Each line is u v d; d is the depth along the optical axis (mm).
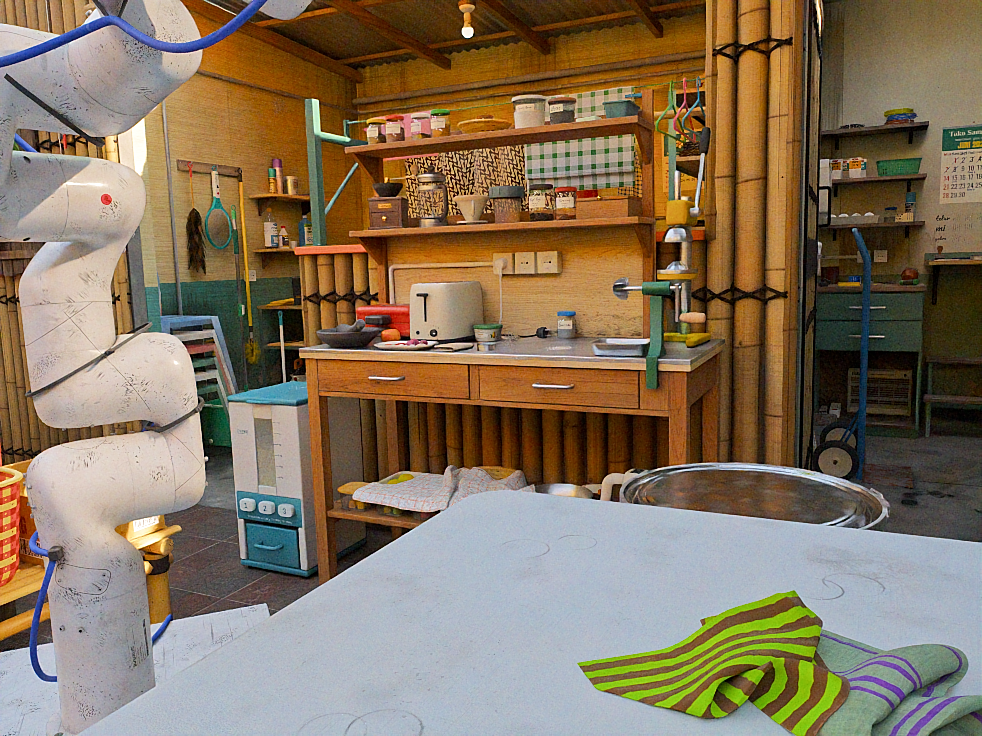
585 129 2295
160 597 1988
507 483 2492
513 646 652
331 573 2551
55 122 687
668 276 2199
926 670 557
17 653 1021
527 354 2132
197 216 4593
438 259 2745
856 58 4588
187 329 4225
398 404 2884
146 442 841
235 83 4948
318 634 684
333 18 5039
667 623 685
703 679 561
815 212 3261
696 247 2402
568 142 2853
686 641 639
